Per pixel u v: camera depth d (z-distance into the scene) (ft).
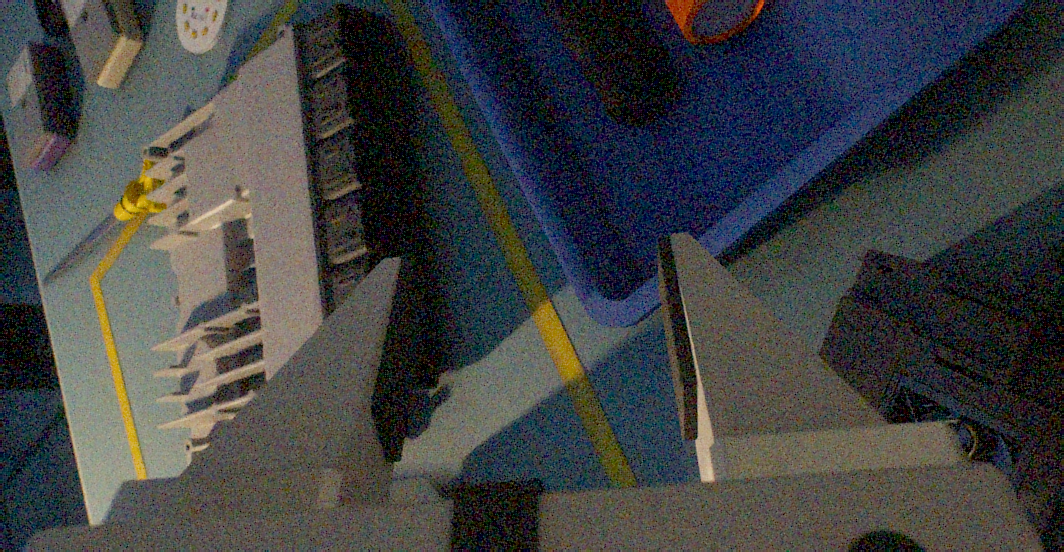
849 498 0.241
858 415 0.335
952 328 0.798
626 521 0.242
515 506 0.246
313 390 0.381
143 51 2.130
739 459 0.310
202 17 1.948
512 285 1.351
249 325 1.694
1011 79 0.936
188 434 1.896
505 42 1.342
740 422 0.338
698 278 0.423
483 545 0.237
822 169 0.937
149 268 2.045
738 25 1.112
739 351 0.374
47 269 2.388
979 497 0.237
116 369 2.110
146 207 2.002
